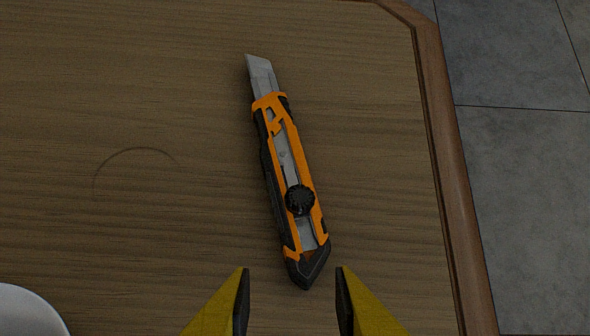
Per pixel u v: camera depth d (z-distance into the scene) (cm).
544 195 128.1
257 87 38.5
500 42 153.1
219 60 41.0
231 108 38.8
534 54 152.0
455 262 34.4
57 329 23.0
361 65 42.2
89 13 42.1
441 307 32.8
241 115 38.6
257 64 39.7
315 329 31.3
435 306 32.7
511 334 110.2
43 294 30.8
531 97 143.6
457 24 155.2
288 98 39.8
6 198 33.6
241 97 39.4
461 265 34.3
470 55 149.3
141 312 30.9
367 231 34.9
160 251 32.8
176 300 31.4
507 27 156.6
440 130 39.6
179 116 38.0
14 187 34.0
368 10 45.4
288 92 40.1
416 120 39.9
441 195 37.0
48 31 40.8
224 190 35.4
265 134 36.3
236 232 33.9
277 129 36.6
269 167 35.2
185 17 42.9
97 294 31.1
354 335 13.6
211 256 33.0
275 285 32.4
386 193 36.5
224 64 40.9
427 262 34.2
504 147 134.2
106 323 30.4
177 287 31.8
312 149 37.7
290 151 36.0
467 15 157.5
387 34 44.2
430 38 44.4
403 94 41.1
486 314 32.9
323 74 41.3
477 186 127.6
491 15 158.5
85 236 32.8
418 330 31.9
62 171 34.9
